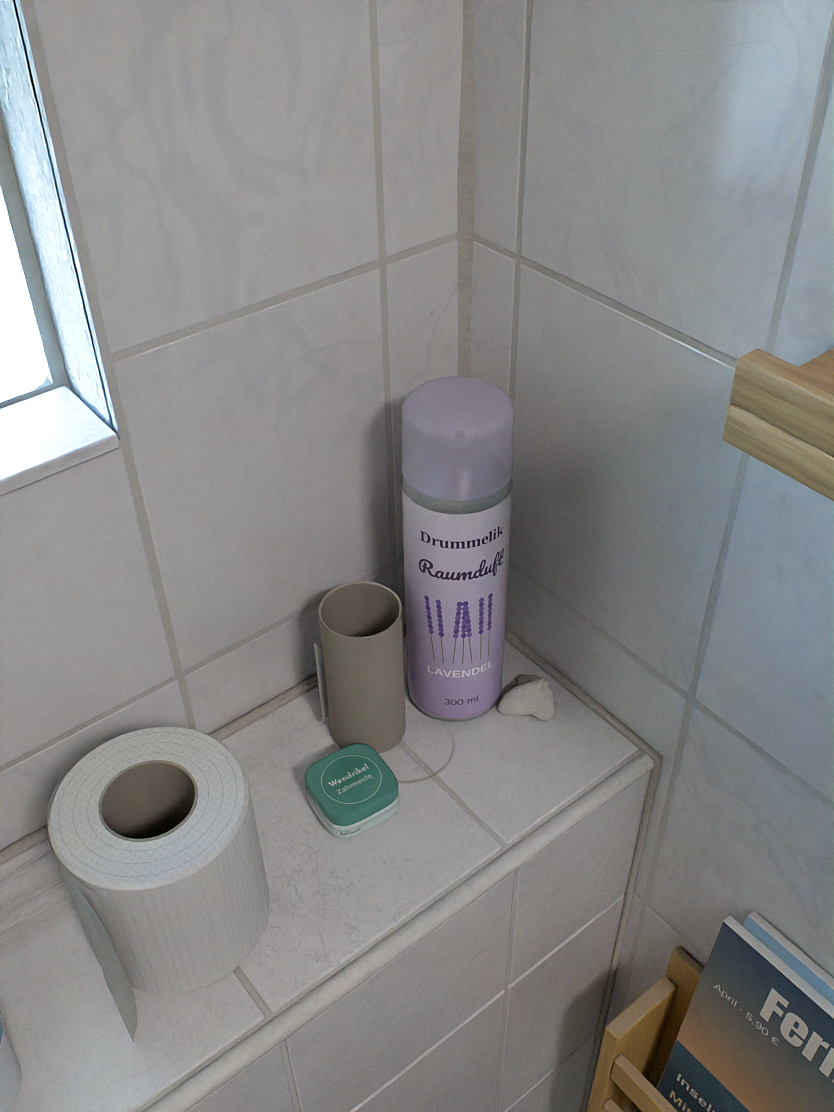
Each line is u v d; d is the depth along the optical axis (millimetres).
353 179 501
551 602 647
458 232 560
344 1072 572
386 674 587
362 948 535
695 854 636
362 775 587
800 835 551
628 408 521
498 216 538
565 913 660
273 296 507
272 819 594
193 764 503
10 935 541
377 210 520
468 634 593
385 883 561
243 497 560
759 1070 638
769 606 500
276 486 571
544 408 574
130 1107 475
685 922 677
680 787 620
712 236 437
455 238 562
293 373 538
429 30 485
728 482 489
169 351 485
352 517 622
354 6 455
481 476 526
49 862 574
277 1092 533
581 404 548
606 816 621
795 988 586
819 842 542
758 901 605
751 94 395
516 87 490
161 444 509
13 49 396
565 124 475
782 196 403
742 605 515
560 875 623
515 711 642
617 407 527
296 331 526
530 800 601
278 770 620
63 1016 508
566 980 729
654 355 492
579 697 657
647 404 509
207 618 589
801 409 302
